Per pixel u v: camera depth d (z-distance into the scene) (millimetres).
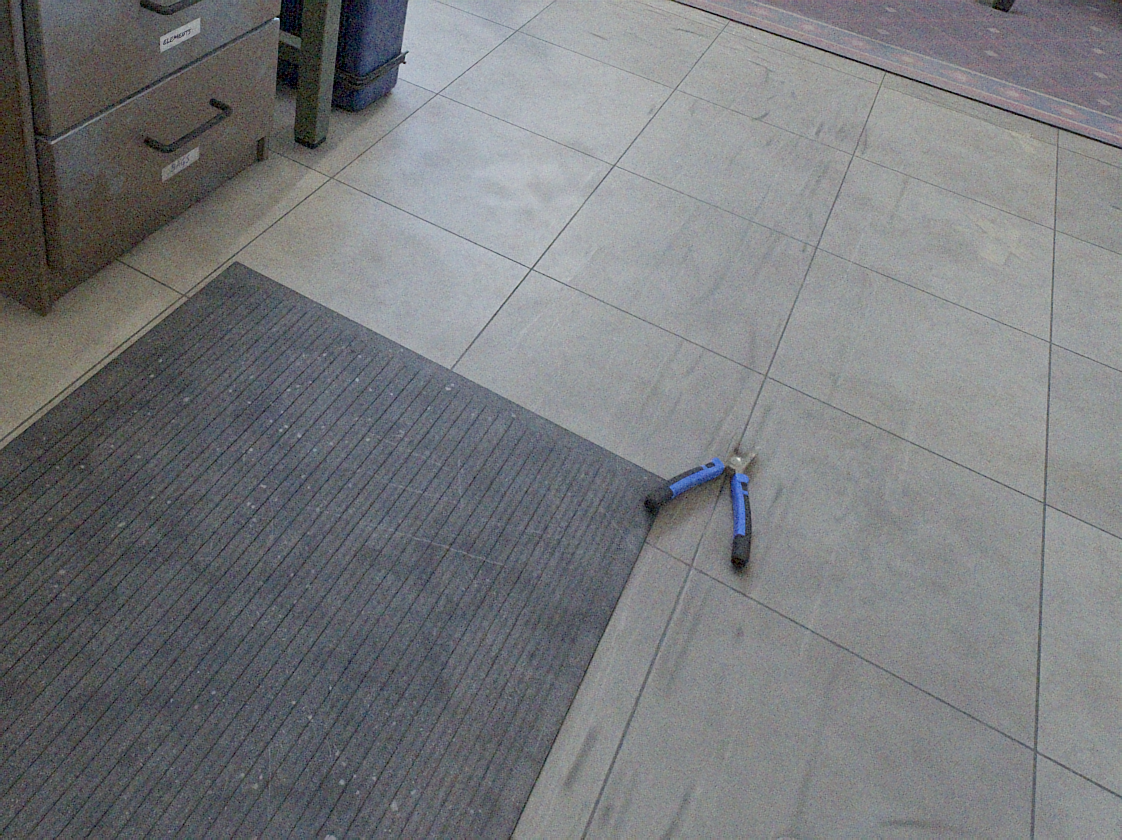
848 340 1346
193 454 1047
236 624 904
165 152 1180
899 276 1481
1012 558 1086
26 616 883
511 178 1553
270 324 1217
